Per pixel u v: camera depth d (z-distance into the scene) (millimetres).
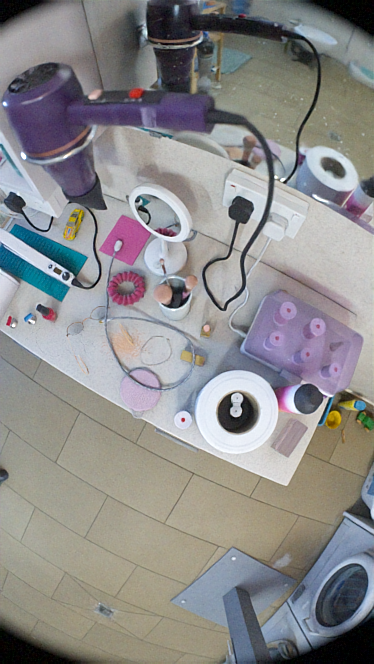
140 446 1418
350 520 1215
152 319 718
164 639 1129
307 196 460
